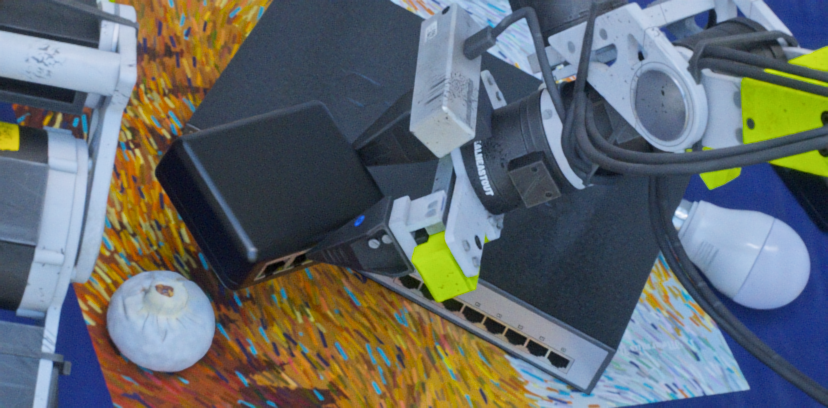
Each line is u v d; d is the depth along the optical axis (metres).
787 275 1.409
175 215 1.344
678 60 1.118
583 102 1.150
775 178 1.534
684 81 1.114
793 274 1.411
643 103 1.138
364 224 1.210
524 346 1.346
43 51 0.955
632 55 1.142
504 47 1.532
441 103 1.169
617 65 1.147
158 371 1.267
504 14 1.554
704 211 1.423
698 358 1.404
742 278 1.410
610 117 1.182
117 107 0.975
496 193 1.223
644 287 1.428
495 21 1.546
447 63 1.192
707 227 1.419
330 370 1.306
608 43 1.147
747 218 1.419
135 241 1.322
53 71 0.956
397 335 1.339
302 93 1.377
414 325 1.348
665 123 1.130
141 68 1.413
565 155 1.179
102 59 0.962
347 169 1.278
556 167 1.207
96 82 0.962
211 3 1.470
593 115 1.195
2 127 0.978
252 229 1.220
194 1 1.466
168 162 1.241
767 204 1.515
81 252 0.983
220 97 1.353
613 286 1.354
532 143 1.208
